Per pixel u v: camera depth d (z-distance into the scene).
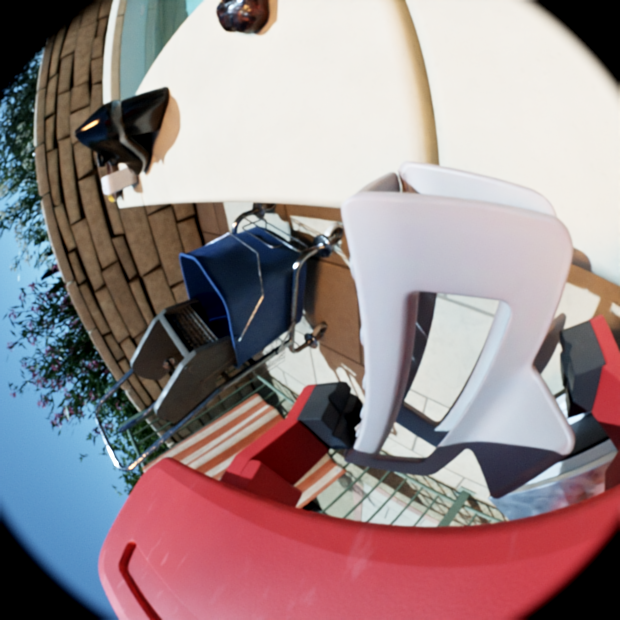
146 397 1.682
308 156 0.150
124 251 1.338
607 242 0.054
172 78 0.207
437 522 1.302
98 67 0.673
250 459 0.075
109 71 0.435
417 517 1.468
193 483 0.064
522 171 0.074
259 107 0.153
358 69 0.096
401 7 0.061
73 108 0.720
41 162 0.718
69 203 0.980
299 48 0.106
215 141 0.207
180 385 0.767
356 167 0.132
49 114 0.608
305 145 0.147
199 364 0.786
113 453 0.716
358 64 0.094
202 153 0.232
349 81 0.104
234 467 0.074
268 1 0.088
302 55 0.108
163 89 0.217
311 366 1.431
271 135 0.160
